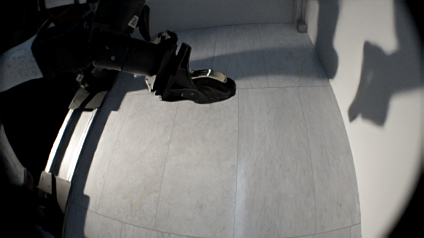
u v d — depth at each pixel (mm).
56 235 321
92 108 648
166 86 310
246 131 491
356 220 287
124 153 505
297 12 694
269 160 432
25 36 844
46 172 462
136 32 884
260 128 489
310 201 350
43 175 444
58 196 404
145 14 485
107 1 213
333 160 394
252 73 615
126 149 513
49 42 184
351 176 356
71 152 534
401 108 205
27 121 1883
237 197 391
